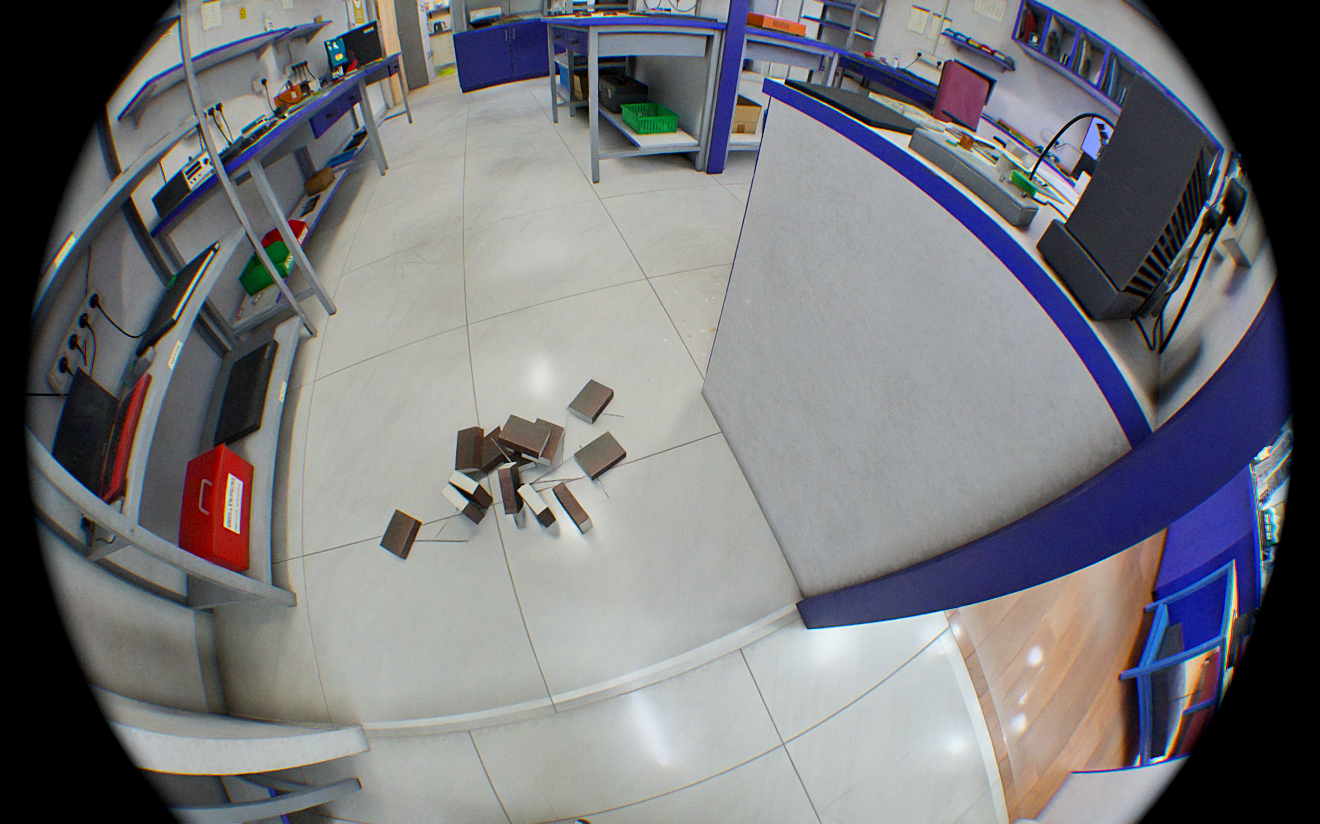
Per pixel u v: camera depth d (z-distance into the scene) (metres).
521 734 0.577
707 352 1.111
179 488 0.538
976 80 1.104
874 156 0.315
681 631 0.723
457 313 1.150
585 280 1.251
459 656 0.650
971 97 1.198
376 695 0.561
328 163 1.696
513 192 1.587
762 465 0.807
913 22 1.717
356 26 1.704
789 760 0.565
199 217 0.631
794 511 0.723
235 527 0.542
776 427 0.709
